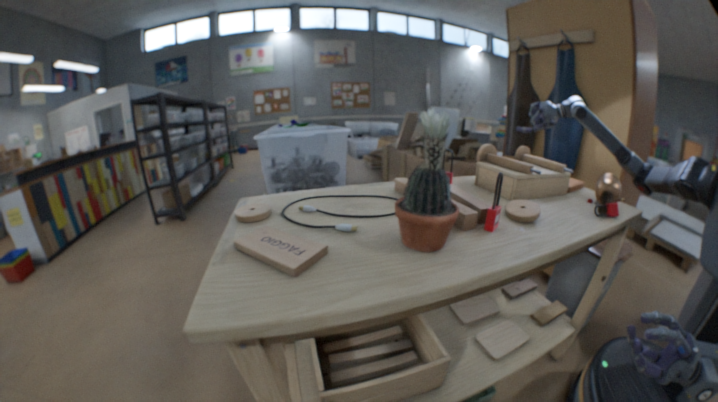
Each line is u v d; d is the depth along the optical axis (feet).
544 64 3.457
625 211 1.649
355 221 1.639
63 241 5.932
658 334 0.645
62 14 8.383
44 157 11.225
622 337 1.885
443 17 25.842
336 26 24.971
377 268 1.140
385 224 1.582
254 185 12.410
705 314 0.796
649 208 5.652
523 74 3.822
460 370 2.259
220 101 24.672
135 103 6.468
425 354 2.313
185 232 7.358
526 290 3.219
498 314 2.943
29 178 4.282
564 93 3.060
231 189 11.973
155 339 3.314
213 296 0.953
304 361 2.504
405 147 9.949
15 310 2.785
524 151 2.437
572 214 1.627
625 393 1.260
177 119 8.187
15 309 2.813
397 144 9.709
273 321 0.842
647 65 1.837
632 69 1.863
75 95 14.270
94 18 11.792
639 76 1.854
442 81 30.035
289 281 1.064
